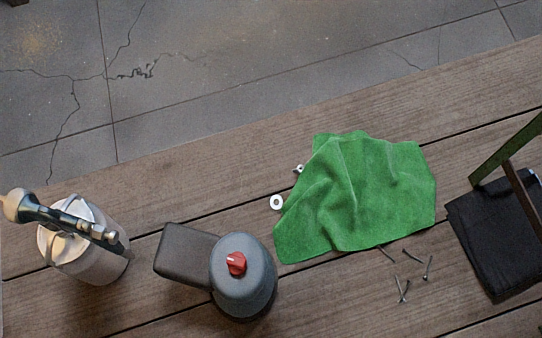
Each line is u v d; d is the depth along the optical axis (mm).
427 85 799
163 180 748
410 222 706
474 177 715
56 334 667
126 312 676
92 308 679
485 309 664
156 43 1760
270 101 1657
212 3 1822
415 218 700
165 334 663
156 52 1745
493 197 707
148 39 1768
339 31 1759
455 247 697
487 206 701
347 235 704
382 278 684
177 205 732
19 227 726
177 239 611
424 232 707
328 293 678
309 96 1660
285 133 773
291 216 694
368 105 788
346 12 1790
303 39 1750
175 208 731
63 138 1626
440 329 656
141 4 1829
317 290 680
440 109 782
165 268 598
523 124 768
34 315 678
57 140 1624
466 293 673
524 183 712
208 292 683
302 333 659
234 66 1714
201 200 734
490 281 653
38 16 1820
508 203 702
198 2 1826
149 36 1773
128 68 1723
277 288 682
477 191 718
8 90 1701
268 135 772
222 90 1683
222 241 574
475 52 1710
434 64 1696
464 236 693
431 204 712
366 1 1807
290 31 1763
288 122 780
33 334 668
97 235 476
